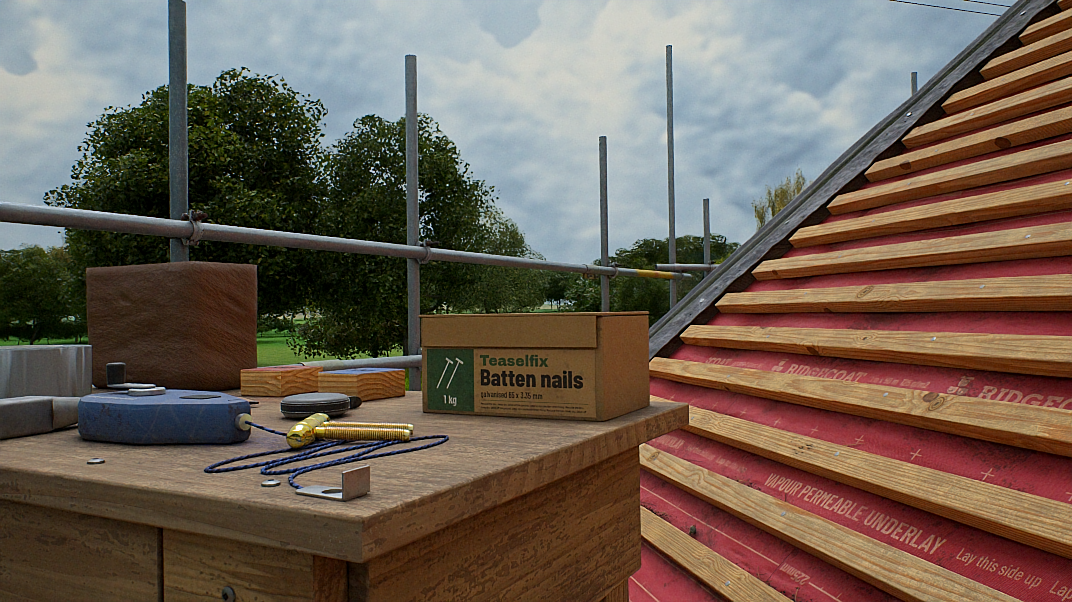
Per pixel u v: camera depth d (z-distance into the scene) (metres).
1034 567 0.683
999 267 1.078
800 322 1.402
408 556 0.365
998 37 1.681
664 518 1.192
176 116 2.255
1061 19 1.543
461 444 0.455
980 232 1.194
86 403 0.486
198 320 0.781
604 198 4.953
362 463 0.401
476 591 0.414
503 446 0.446
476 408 0.583
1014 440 0.793
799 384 1.173
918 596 0.711
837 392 1.078
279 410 0.633
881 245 1.406
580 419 0.546
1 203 1.785
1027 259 1.044
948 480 0.796
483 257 3.565
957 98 1.622
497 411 0.575
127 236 44.994
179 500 0.343
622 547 0.590
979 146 1.382
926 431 0.924
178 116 2.257
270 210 48.361
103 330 0.845
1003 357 0.882
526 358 0.564
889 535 0.842
